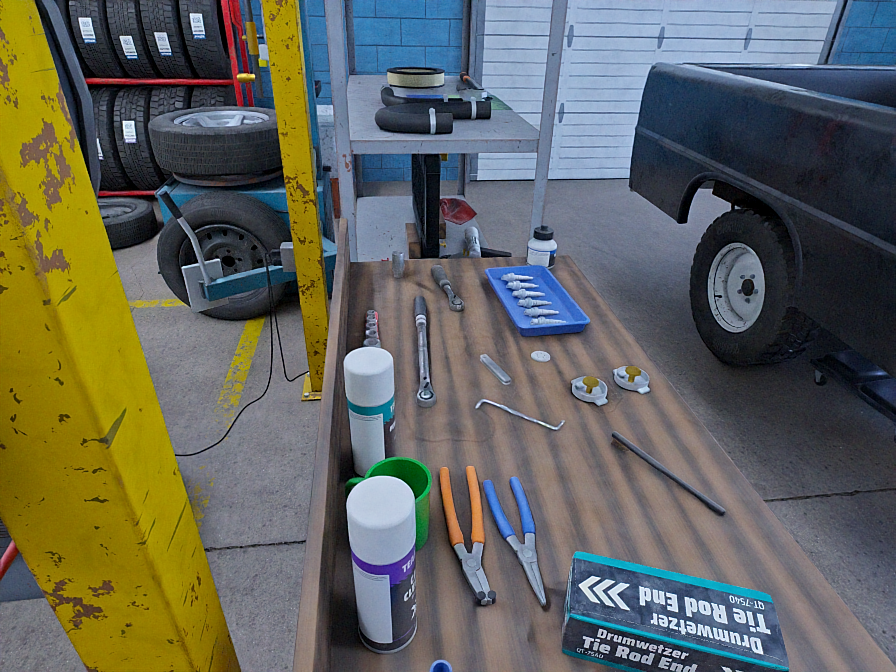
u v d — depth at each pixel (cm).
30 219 33.8
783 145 209.7
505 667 59.1
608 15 471.8
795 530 185.1
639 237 413.7
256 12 444.0
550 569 69.4
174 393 241.2
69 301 37.7
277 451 211.9
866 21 506.0
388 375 72.1
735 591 59.5
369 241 230.5
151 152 415.5
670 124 288.1
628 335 118.7
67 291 37.5
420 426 92.0
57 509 44.4
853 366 248.4
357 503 52.0
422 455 86.2
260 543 176.4
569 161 532.2
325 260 269.8
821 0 487.3
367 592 55.2
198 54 388.8
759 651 54.0
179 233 266.7
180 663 56.8
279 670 143.3
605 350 113.3
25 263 34.1
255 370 257.2
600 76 496.6
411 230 222.8
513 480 80.4
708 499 78.4
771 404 243.4
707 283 279.8
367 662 59.2
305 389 244.3
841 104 188.8
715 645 54.5
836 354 256.7
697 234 421.6
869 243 174.2
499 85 489.4
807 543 180.7
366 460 77.7
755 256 243.0
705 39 491.3
